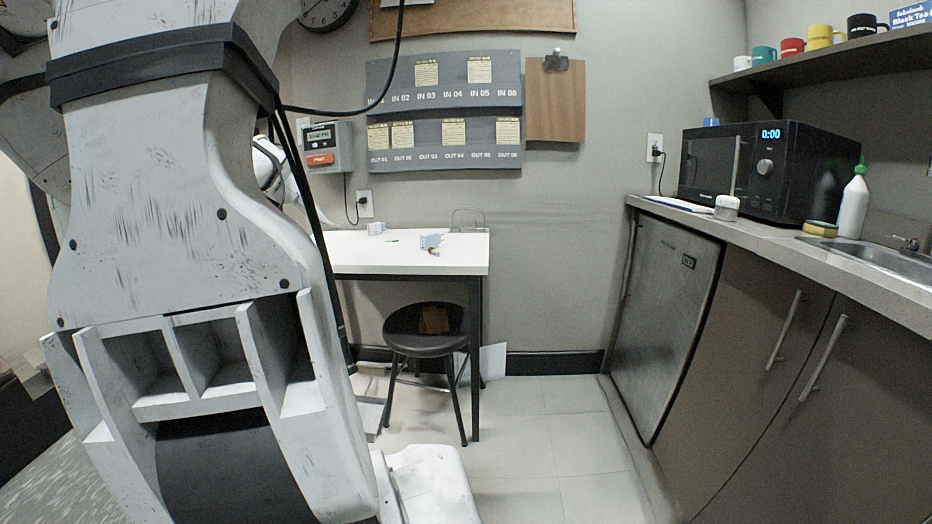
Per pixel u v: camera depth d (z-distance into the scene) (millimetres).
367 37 927
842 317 243
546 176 1074
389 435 1038
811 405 295
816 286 317
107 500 471
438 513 459
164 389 138
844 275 246
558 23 859
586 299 1234
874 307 195
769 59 603
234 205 135
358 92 1006
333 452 156
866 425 189
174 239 119
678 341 769
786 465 311
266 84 173
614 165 1034
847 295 239
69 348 94
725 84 802
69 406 82
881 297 186
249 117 177
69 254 88
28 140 95
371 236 1068
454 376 1289
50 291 82
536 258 1188
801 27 512
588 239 1144
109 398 97
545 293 1238
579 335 1299
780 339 361
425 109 1002
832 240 401
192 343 143
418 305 1156
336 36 926
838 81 448
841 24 370
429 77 948
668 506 663
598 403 1161
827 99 505
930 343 123
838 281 256
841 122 476
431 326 974
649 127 968
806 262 317
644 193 1059
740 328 504
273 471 147
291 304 243
